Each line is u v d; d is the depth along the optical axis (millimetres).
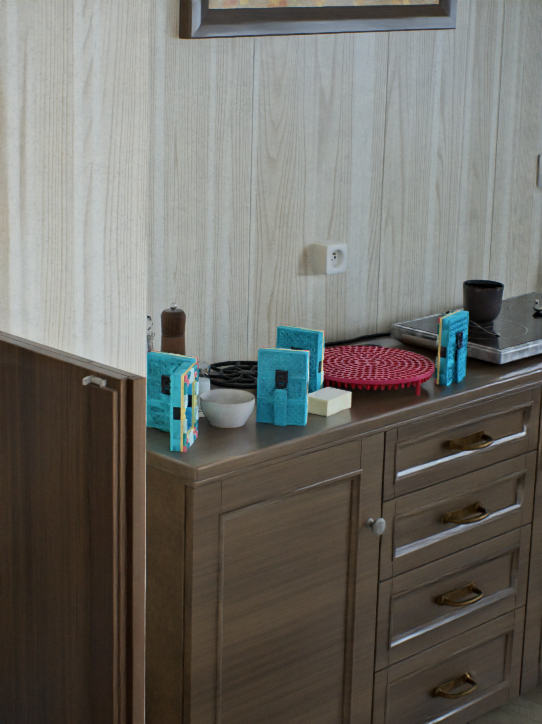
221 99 3167
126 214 2236
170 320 3025
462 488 3268
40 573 1882
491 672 3495
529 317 3619
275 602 2938
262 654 2942
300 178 3370
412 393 3146
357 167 3490
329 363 3192
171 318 3024
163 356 2843
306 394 2915
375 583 3125
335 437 2922
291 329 3062
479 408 3254
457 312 3234
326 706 3107
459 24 3638
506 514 3394
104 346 2256
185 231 3169
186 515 2742
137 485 1749
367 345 3480
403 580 3188
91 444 1757
